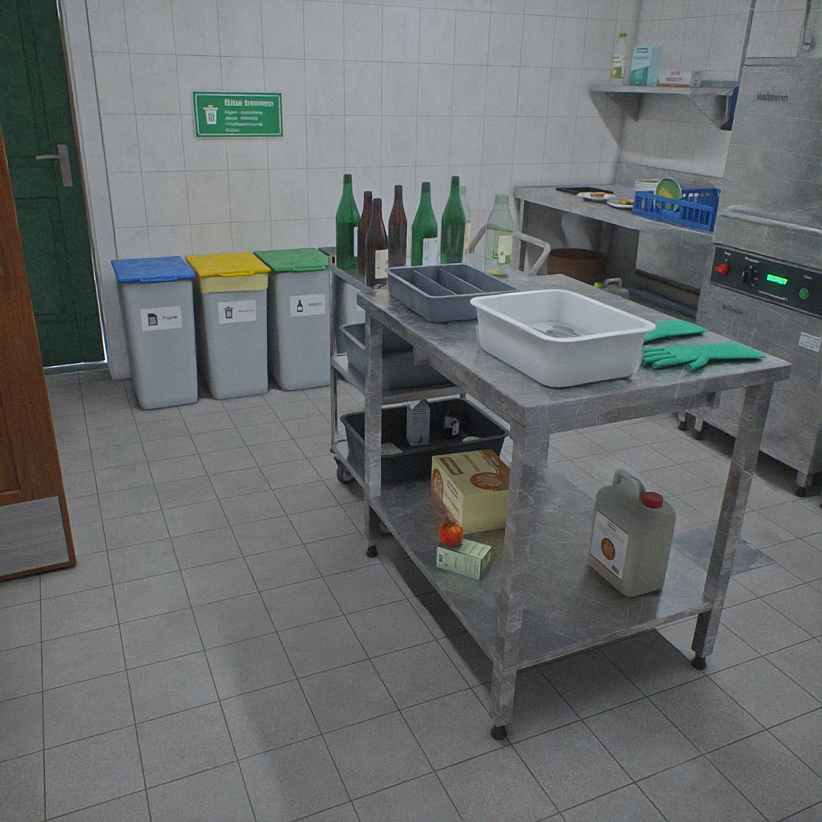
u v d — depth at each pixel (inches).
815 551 103.06
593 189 173.21
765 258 114.01
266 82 144.78
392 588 93.34
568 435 134.96
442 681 79.15
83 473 117.98
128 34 132.91
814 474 123.61
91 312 157.87
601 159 180.74
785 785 68.38
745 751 71.77
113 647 82.61
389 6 148.65
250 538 102.61
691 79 146.58
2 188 77.28
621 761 70.36
